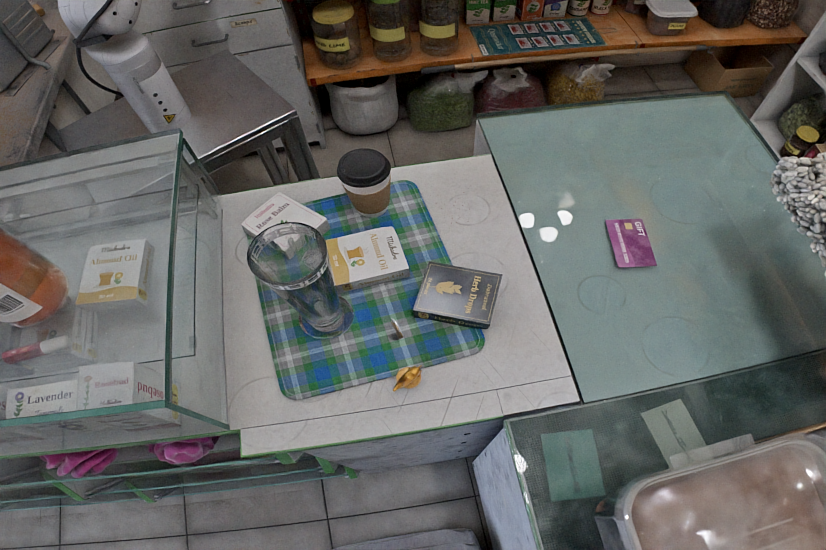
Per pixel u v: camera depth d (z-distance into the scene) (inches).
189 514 52.84
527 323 24.99
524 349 24.33
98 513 52.78
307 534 51.72
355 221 28.14
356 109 73.37
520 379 23.60
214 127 36.99
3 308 16.88
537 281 26.12
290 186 29.80
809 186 19.10
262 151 52.86
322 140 76.90
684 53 85.76
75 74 43.97
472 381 23.64
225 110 37.90
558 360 23.98
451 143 78.59
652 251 26.75
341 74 65.59
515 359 24.09
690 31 69.28
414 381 23.53
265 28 55.95
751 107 81.85
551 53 67.60
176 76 40.48
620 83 85.03
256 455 22.28
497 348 24.40
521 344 24.46
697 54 81.78
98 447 22.48
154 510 53.03
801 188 20.21
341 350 24.43
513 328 24.89
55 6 44.49
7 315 17.33
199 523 52.35
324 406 23.26
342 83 73.33
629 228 27.52
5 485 26.77
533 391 23.29
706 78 81.48
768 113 74.48
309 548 50.97
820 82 60.57
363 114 74.39
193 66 41.04
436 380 23.72
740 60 83.80
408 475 54.67
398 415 22.96
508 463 26.81
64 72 40.04
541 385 23.41
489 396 23.25
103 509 53.02
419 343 24.48
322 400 23.41
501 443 28.00
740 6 66.40
